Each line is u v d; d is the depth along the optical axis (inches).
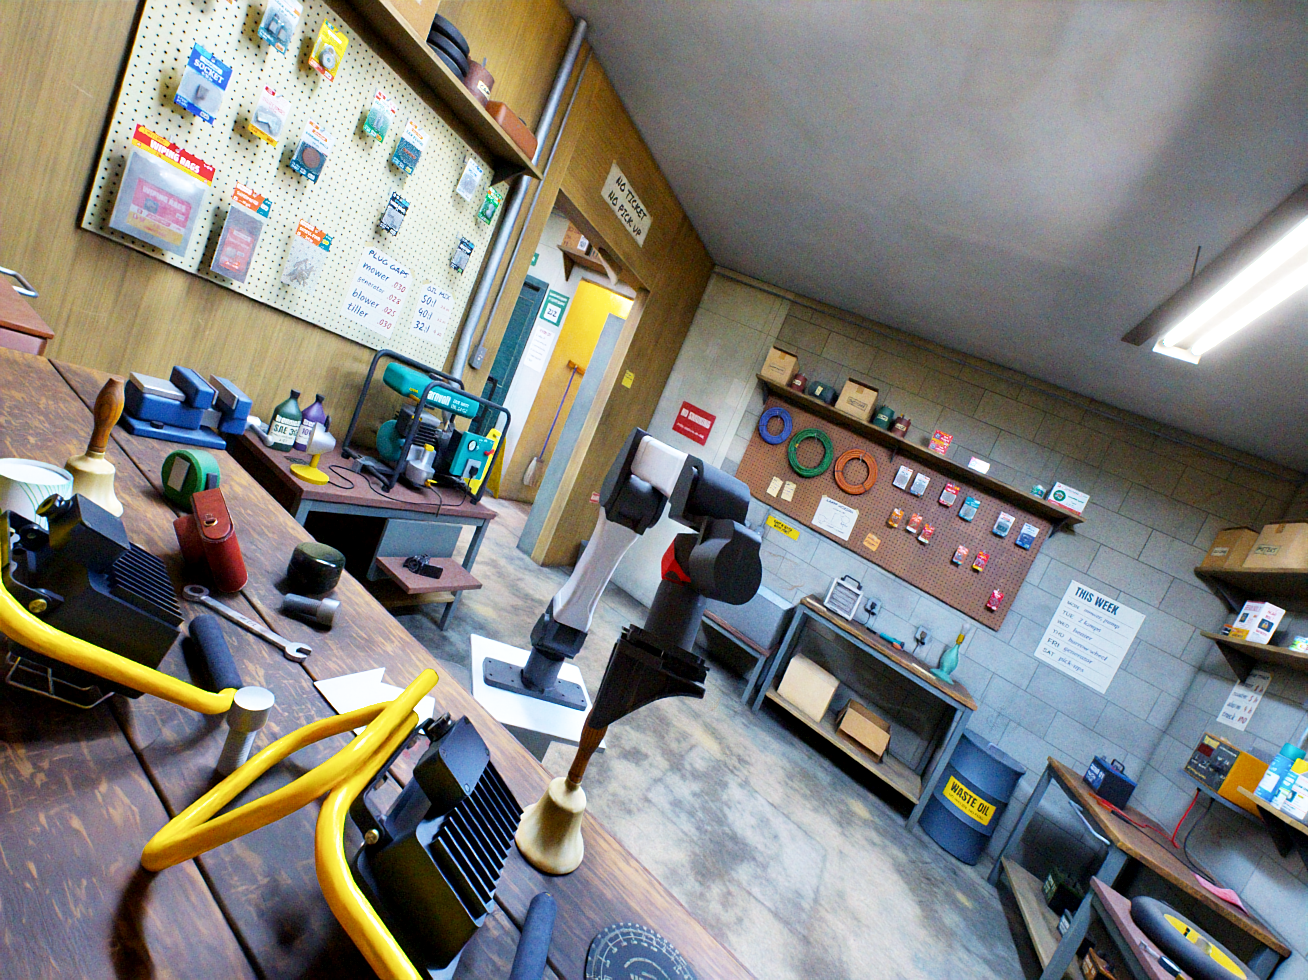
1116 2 57.36
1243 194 69.78
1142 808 125.47
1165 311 96.55
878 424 157.43
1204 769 100.31
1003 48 68.07
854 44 78.65
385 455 91.80
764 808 108.72
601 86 118.21
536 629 36.63
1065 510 133.87
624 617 171.20
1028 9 62.39
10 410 31.96
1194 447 130.93
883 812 135.26
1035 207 90.09
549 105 106.05
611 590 190.22
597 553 33.31
